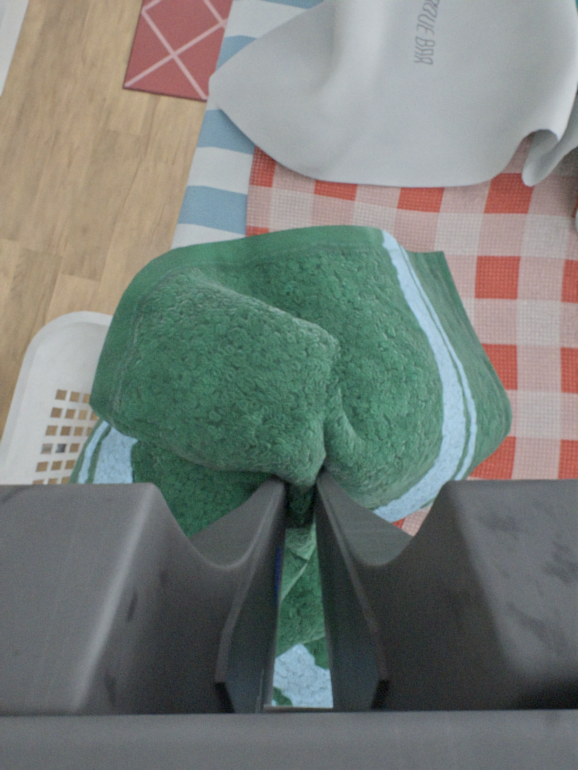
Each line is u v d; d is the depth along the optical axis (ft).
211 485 0.462
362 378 0.426
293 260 0.451
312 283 0.449
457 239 0.655
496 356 0.640
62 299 3.631
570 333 0.641
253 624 0.222
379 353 0.434
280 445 0.375
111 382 0.396
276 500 0.339
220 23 3.799
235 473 0.458
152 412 0.385
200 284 0.419
